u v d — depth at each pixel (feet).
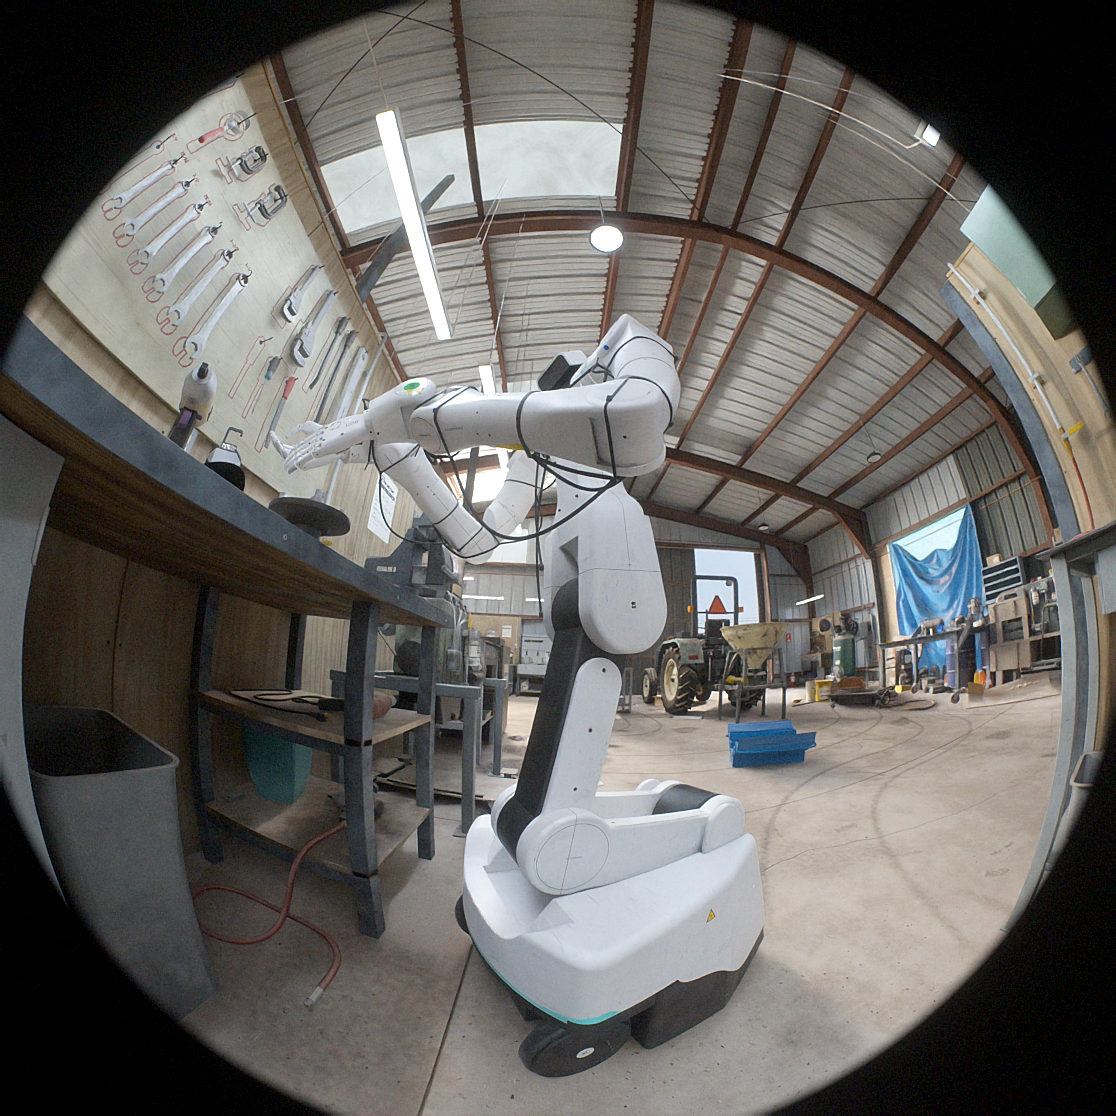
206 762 2.074
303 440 1.765
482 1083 0.515
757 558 32.465
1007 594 6.405
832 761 5.916
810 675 27.482
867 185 4.201
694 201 8.100
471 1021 1.017
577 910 1.220
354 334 4.403
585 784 1.702
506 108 4.677
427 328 13.696
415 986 1.256
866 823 2.893
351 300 4.307
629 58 2.776
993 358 1.595
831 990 0.745
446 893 2.581
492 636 11.391
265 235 2.049
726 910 1.241
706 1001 0.916
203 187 0.934
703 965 1.023
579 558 2.003
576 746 1.732
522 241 10.062
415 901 2.344
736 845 1.702
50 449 0.282
